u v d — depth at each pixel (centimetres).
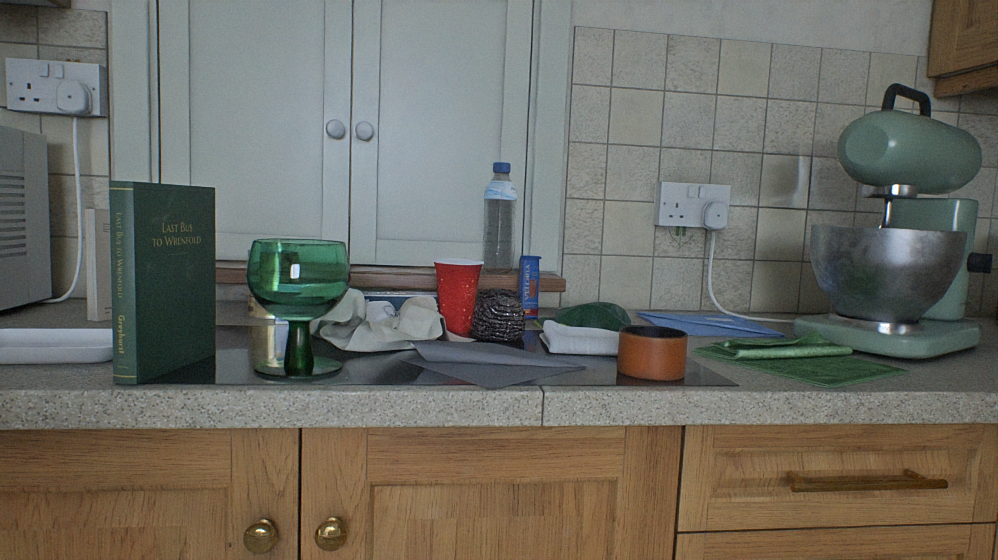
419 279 119.7
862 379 81.6
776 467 81.0
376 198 127.0
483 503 76.1
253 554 72.4
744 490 81.3
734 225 137.3
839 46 137.1
